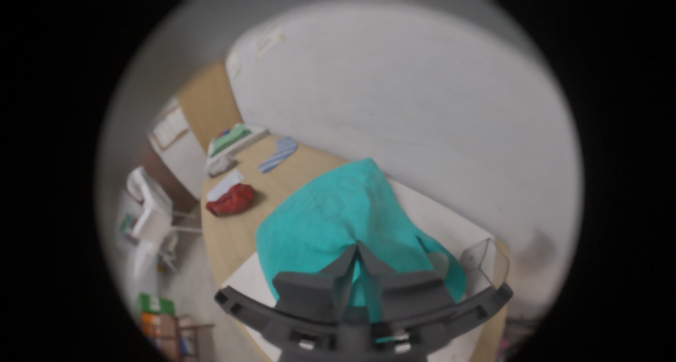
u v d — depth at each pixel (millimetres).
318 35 155
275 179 354
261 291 147
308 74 264
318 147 475
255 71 369
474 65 56
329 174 225
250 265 180
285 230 141
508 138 75
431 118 174
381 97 212
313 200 175
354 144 353
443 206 247
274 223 153
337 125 344
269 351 66
